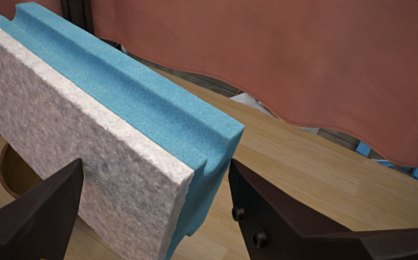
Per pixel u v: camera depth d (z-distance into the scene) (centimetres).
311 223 8.1
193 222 13.7
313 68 38.6
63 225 9.8
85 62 14.3
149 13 48.7
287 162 39.5
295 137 43.3
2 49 12.6
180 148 10.1
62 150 12.6
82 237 29.2
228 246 30.1
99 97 11.1
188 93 13.0
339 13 33.1
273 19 40.4
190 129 12.1
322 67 38.1
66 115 11.2
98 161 11.1
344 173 38.9
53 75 11.5
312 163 39.8
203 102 12.7
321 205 34.8
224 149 11.6
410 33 32.3
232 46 47.1
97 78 14.0
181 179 9.0
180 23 47.3
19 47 12.5
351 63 37.2
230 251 29.7
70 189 10.3
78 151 11.7
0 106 15.4
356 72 38.1
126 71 13.2
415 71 34.0
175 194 9.2
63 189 9.7
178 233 12.4
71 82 11.4
